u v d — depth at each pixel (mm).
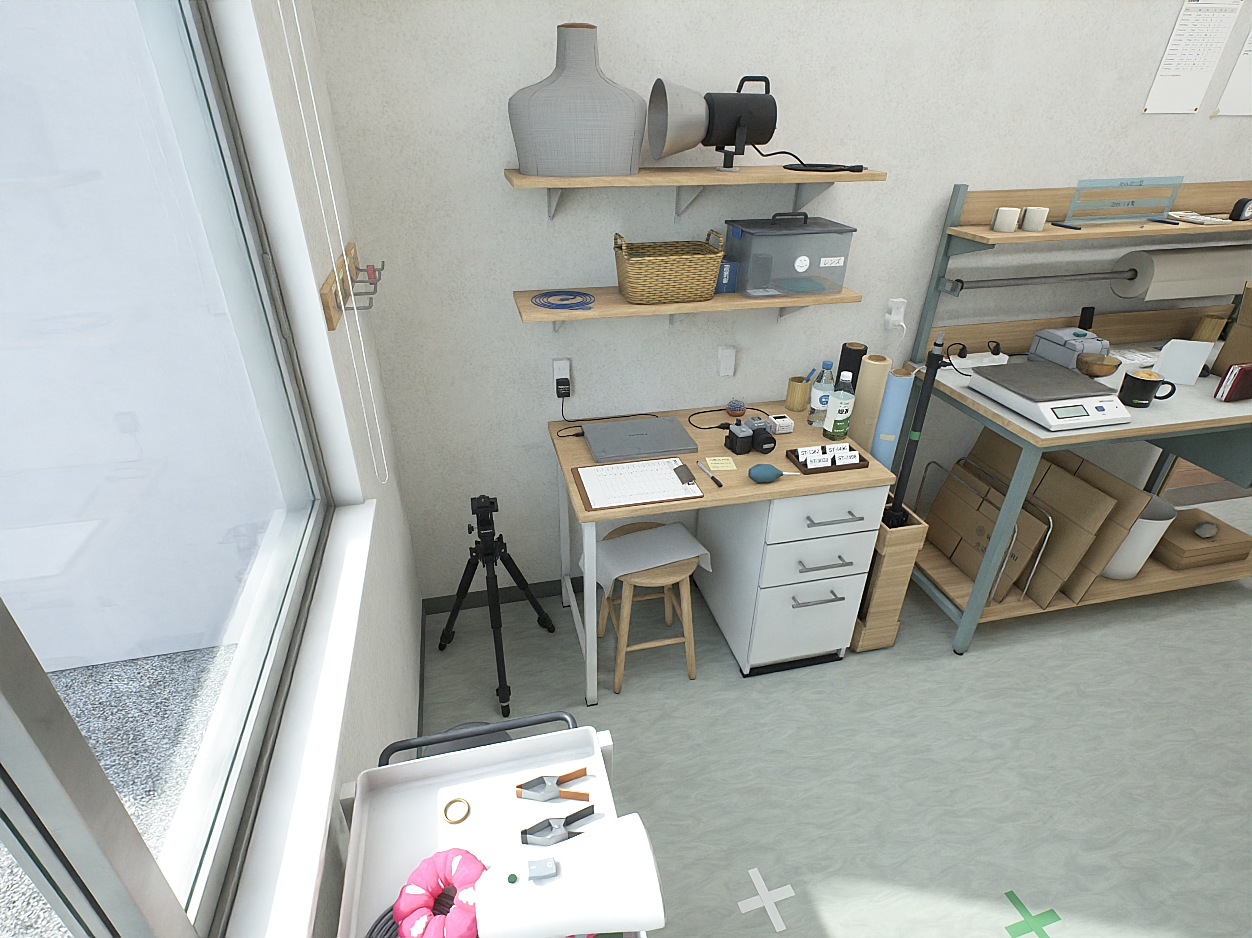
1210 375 2199
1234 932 1522
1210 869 1641
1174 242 2354
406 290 1825
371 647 1321
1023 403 1889
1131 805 1780
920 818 1736
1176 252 2190
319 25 1506
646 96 1729
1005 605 2242
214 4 922
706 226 1933
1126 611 2447
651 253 1881
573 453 1918
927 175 2017
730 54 1728
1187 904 1570
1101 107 2043
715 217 1926
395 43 1553
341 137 1618
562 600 2438
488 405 2047
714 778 1826
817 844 1671
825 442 1995
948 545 2467
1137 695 2105
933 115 1932
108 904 526
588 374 2075
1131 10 1921
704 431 2054
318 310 1144
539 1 1578
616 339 2039
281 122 1070
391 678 1521
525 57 1625
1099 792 1811
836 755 1895
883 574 2060
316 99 1403
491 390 2025
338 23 1512
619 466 1847
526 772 946
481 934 552
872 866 1627
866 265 2116
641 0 1625
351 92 1579
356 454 1386
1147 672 2190
